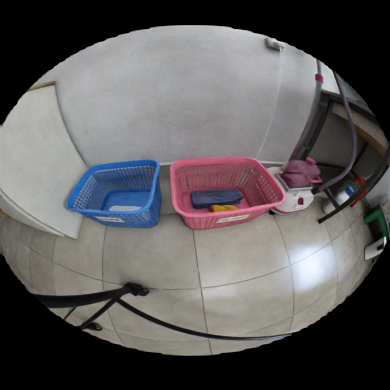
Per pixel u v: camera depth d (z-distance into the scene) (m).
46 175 0.290
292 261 0.364
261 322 0.137
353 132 0.140
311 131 0.472
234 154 0.662
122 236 0.479
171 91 0.339
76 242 0.417
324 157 0.659
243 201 0.617
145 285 0.326
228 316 0.208
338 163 0.712
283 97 0.323
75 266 0.319
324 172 0.828
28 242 0.283
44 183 0.280
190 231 0.512
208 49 0.138
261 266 0.377
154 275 0.365
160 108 0.406
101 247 0.426
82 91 0.218
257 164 0.503
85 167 0.581
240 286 0.322
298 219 0.523
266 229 0.503
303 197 0.434
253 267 0.379
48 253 0.309
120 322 0.135
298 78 0.180
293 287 0.257
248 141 0.584
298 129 0.480
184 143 0.582
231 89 0.333
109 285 0.295
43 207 0.264
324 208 0.522
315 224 0.484
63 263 0.305
